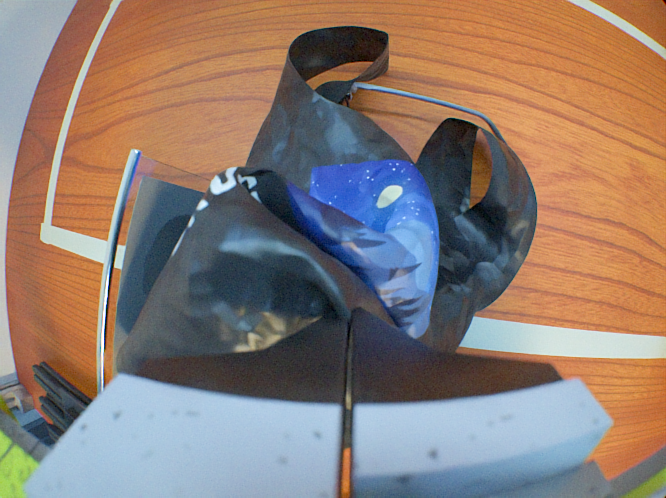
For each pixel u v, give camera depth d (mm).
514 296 213
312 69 226
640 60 169
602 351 195
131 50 275
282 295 89
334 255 117
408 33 221
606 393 193
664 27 144
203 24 256
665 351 175
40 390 332
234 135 249
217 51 252
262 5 244
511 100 208
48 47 312
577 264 202
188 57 259
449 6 213
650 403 176
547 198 206
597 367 196
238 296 87
